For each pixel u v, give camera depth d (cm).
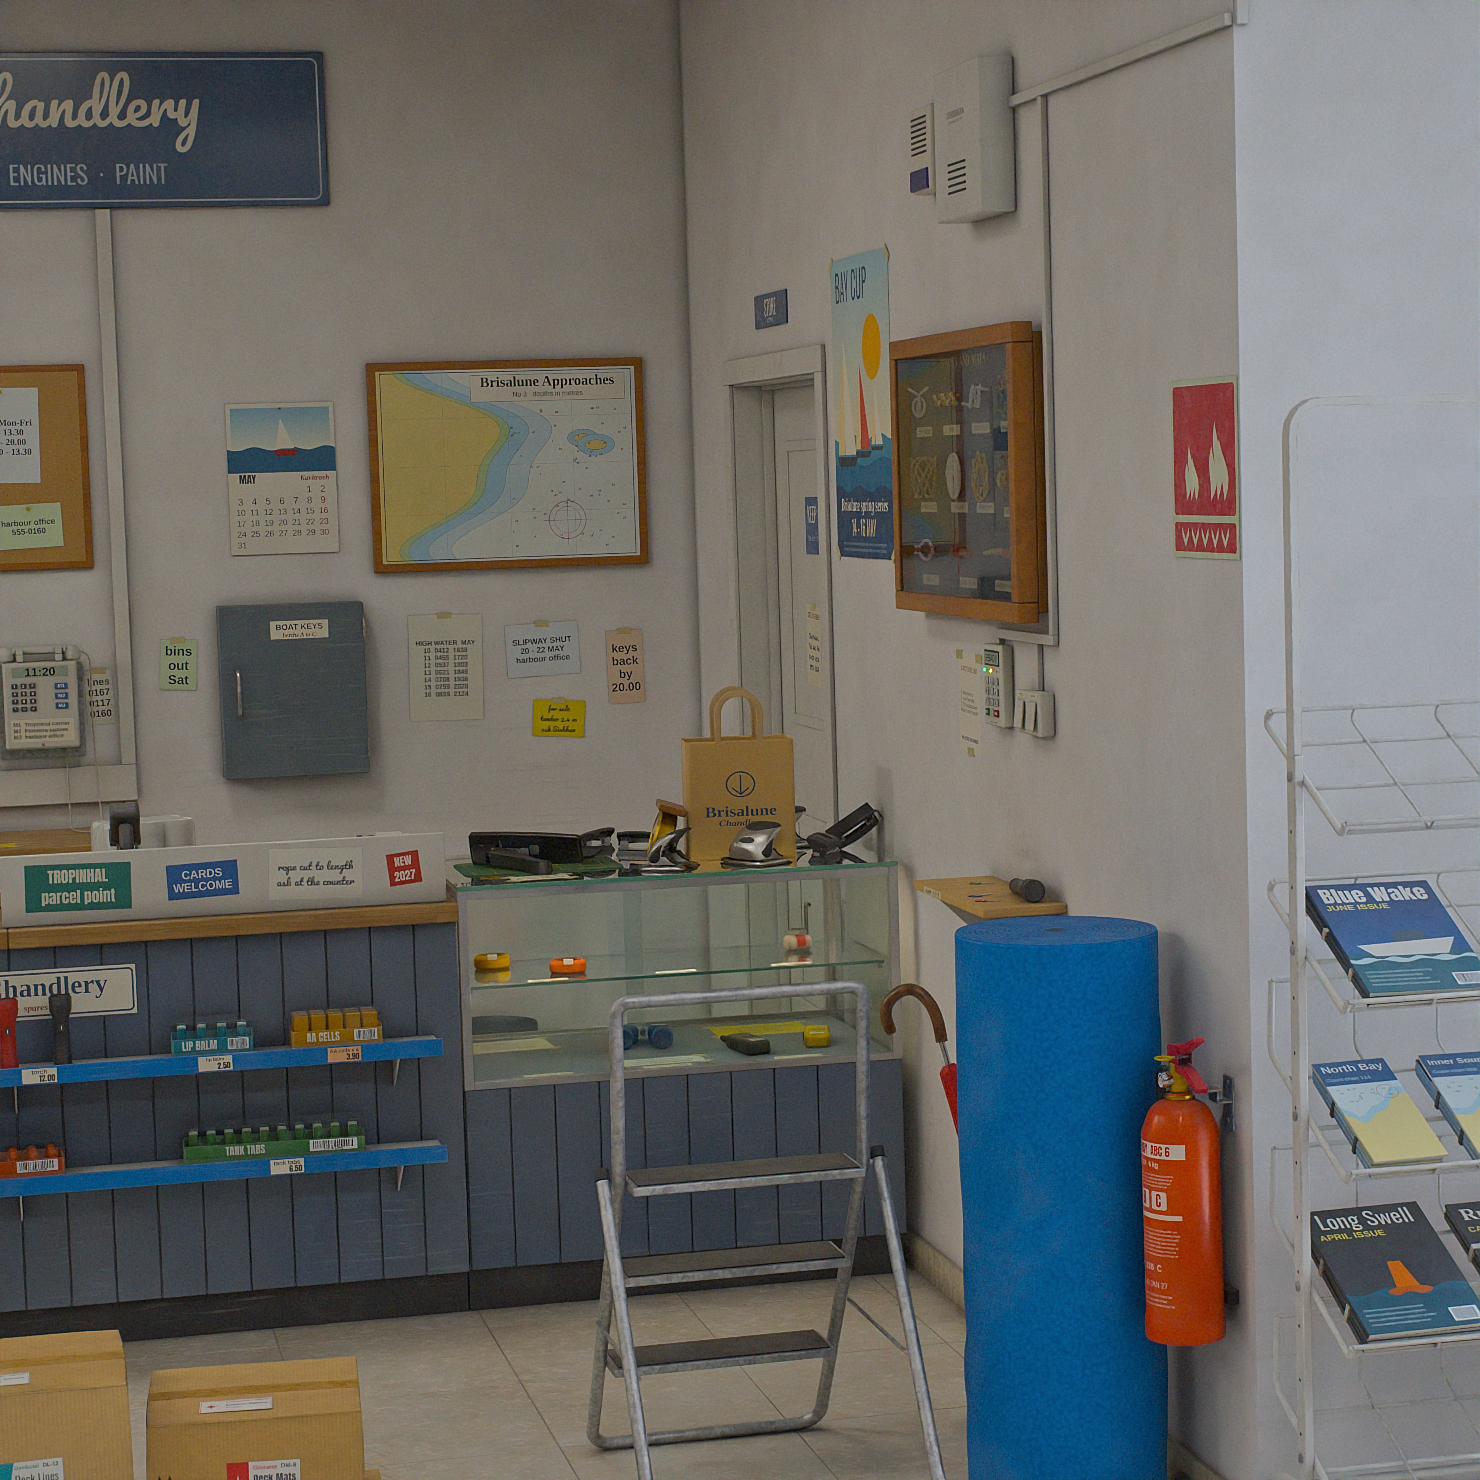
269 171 888.4
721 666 901.6
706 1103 712.6
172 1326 693.2
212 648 896.8
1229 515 526.4
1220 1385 550.5
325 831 908.0
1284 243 519.8
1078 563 601.3
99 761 892.0
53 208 877.4
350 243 897.1
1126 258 568.1
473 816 917.4
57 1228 681.2
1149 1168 535.5
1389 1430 519.1
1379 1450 540.1
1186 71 535.8
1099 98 577.6
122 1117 682.6
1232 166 518.3
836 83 751.8
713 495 900.8
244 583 897.5
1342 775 529.2
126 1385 523.4
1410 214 524.4
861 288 737.7
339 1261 696.0
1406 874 521.4
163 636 893.5
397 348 902.3
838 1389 639.0
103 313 880.5
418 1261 699.7
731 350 870.4
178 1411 533.4
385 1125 695.8
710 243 888.8
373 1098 694.6
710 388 897.8
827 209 765.3
